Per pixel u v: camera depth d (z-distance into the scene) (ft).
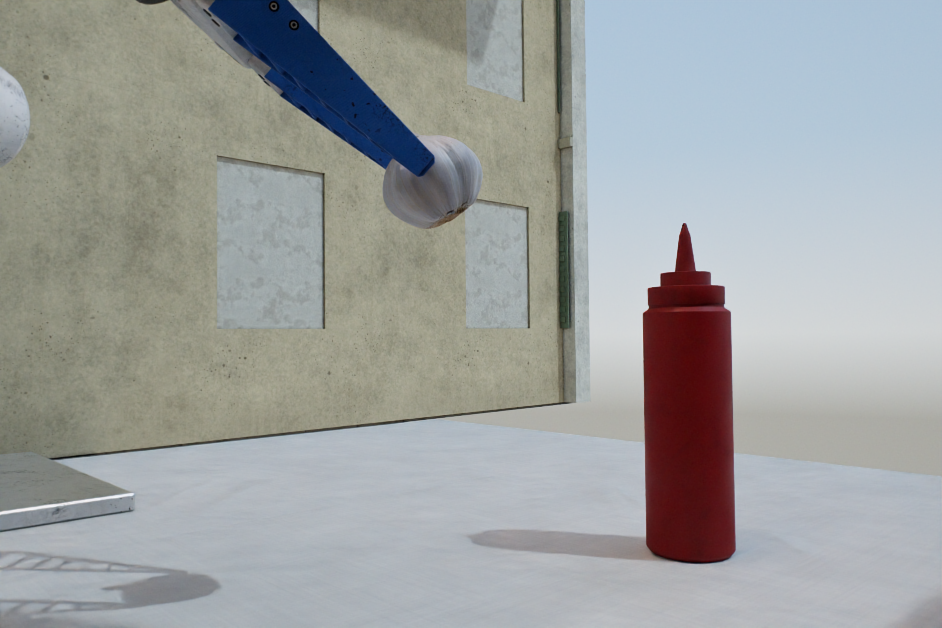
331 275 24.323
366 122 1.140
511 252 30.475
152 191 20.399
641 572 1.466
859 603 1.287
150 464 2.775
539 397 31.283
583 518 1.899
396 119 1.149
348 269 24.791
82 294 19.101
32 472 2.357
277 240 23.109
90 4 19.423
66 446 18.748
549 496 2.160
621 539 1.702
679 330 1.535
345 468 2.650
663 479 1.549
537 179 31.572
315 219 24.076
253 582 1.429
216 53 21.786
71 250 18.950
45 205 18.566
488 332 29.285
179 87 20.997
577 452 2.956
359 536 1.749
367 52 25.574
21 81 18.273
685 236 1.611
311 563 1.545
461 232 28.419
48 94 18.680
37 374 18.342
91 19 19.430
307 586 1.403
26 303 18.218
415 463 2.739
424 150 1.165
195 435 21.046
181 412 20.788
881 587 1.366
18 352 18.071
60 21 18.916
